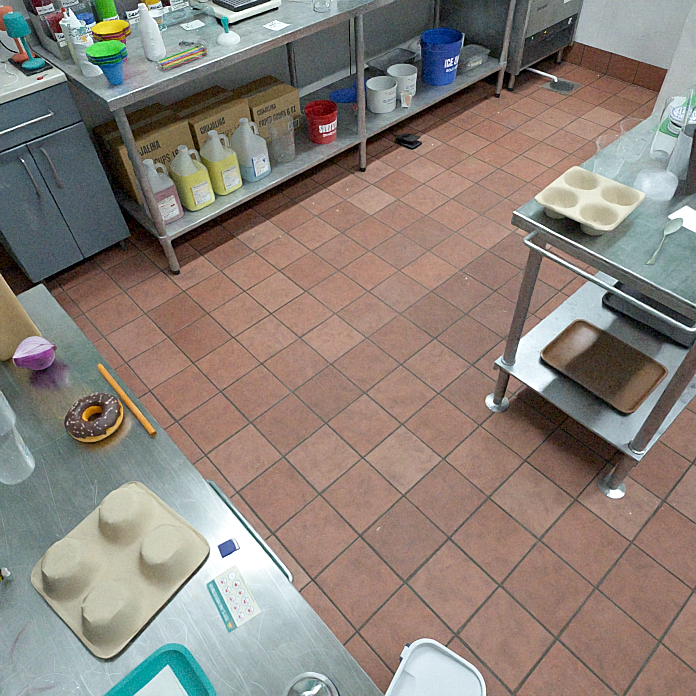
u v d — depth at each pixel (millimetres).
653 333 2064
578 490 1953
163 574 881
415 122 3656
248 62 3165
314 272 2743
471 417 2164
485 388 2251
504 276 2673
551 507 1917
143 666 803
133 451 1057
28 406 1135
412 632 1679
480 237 2868
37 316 1303
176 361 2406
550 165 3273
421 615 1708
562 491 1953
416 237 2889
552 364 1960
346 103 3387
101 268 2826
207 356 2417
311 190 3199
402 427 2146
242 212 3087
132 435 1080
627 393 1892
